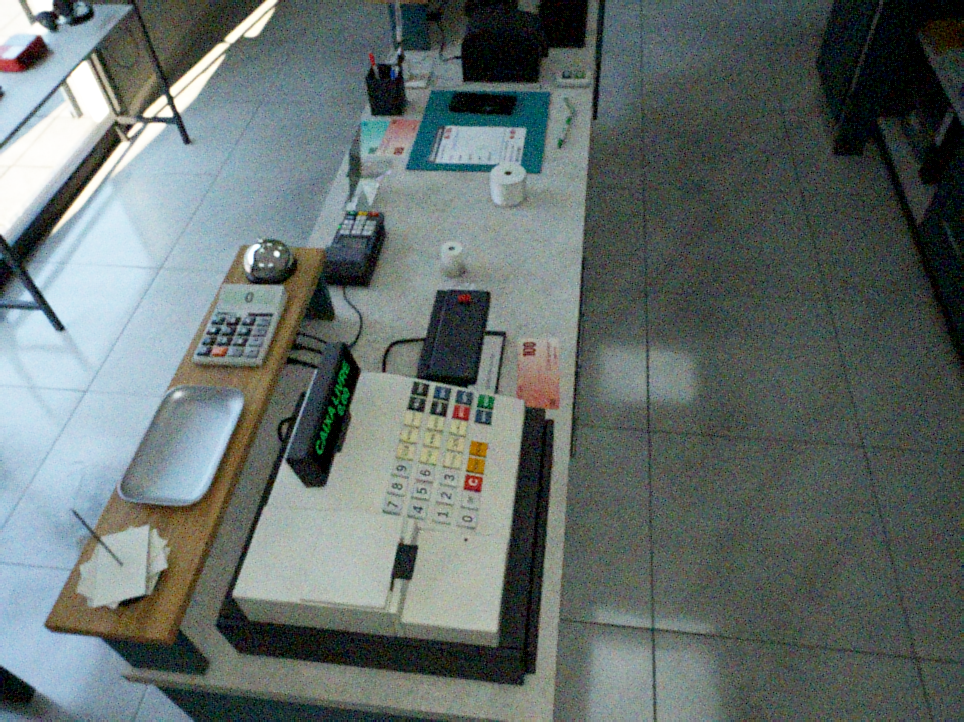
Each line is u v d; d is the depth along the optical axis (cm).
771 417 224.7
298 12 427.8
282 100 364.1
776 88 346.2
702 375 236.8
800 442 218.3
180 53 395.1
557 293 138.3
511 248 147.4
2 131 237.9
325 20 419.1
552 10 207.1
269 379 108.3
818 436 219.4
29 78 260.3
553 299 137.3
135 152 340.6
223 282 122.7
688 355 242.6
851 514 202.4
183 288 277.9
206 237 297.1
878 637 180.7
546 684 92.7
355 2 432.3
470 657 87.1
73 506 217.9
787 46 370.6
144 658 93.4
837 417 223.4
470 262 145.3
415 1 192.3
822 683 174.6
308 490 93.6
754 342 244.7
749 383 233.7
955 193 234.3
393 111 180.9
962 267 227.1
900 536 197.4
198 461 99.1
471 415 103.1
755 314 252.9
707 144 319.8
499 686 92.9
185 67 391.6
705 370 238.1
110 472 225.1
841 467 212.1
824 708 171.1
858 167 303.1
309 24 416.9
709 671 177.6
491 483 96.7
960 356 234.9
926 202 269.4
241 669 96.1
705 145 319.4
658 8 405.7
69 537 211.2
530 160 166.2
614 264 273.4
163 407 104.2
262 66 388.0
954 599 185.8
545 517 97.8
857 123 297.6
